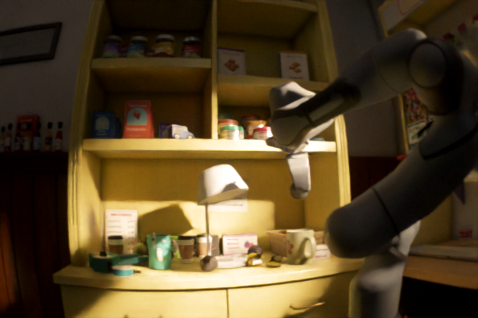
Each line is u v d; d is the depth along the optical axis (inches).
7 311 44.11
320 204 54.29
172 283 34.17
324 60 52.06
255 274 37.37
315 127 25.58
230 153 53.03
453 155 15.64
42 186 50.85
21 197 49.32
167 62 45.05
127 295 33.19
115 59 43.31
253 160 60.13
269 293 37.03
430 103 15.82
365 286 21.19
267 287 37.10
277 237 51.44
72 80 55.90
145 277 35.00
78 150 40.05
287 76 55.53
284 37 64.95
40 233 49.37
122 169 54.44
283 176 60.99
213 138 44.90
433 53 14.44
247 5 52.71
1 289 44.73
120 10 50.45
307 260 41.64
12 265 46.51
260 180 59.85
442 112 15.49
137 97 56.94
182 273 38.27
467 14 41.04
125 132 44.00
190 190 56.68
